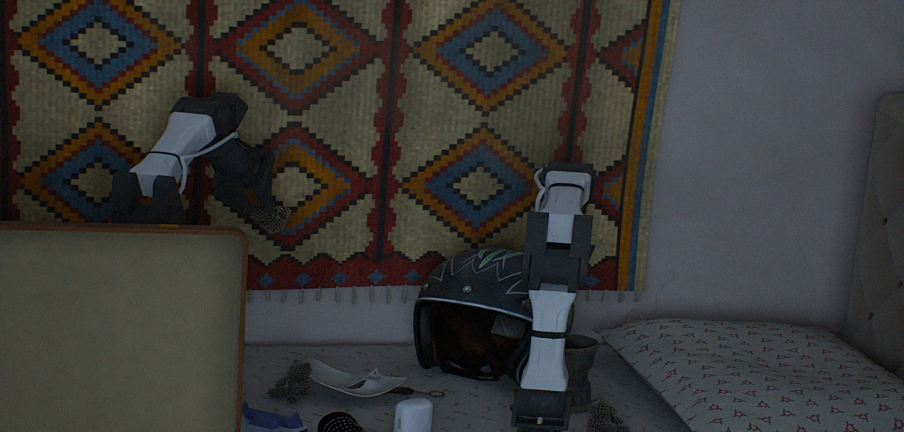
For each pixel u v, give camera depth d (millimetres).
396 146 3658
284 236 3681
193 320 2806
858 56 3745
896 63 3761
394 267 3735
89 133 3563
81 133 3561
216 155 3374
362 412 3341
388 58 3602
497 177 3708
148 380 2811
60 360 2795
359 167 3661
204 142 3280
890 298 3647
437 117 3652
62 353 2794
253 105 3592
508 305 3402
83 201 3602
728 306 3873
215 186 3420
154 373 2811
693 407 3243
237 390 2761
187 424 2824
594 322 3841
